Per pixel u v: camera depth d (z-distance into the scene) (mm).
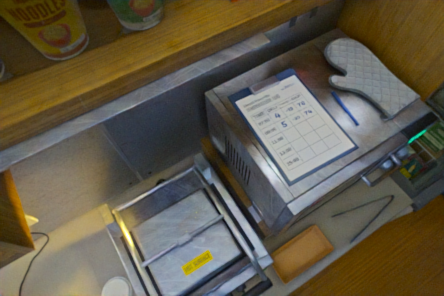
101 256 1012
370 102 814
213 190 962
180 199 908
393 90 798
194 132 1057
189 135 1055
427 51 777
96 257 1011
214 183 1004
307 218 1071
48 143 317
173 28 353
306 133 763
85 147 794
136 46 340
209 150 1096
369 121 786
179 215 882
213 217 879
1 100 305
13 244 529
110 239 1038
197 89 865
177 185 1001
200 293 851
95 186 978
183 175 939
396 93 794
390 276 1830
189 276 806
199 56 363
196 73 361
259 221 974
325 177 714
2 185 601
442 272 1841
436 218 1993
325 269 1848
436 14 714
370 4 854
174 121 931
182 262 822
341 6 936
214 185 970
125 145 888
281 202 709
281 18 393
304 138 757
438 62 766
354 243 1032
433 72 791
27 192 810
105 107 338
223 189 995
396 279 1822
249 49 379
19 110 300
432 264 1862
